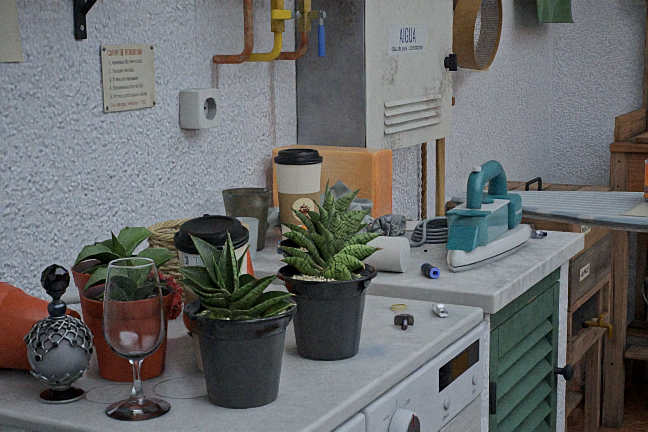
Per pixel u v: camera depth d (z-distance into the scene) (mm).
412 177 2733
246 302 1094
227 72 1944
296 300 1260
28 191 1515
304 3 2014
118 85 1667
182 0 1806
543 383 1923
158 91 1765
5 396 1161
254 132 2040
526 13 3469
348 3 2085
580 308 2973
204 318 1082
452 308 1494
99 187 1651
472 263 1690
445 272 1667
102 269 1210
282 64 2115
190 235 1123
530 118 3587
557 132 3801
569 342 2805
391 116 2209
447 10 2442
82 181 1613
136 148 1723
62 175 1574
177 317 1466
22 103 1493
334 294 1237
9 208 1484
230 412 1102
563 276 1948
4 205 1475
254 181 2051
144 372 1202
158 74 1760
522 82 3483
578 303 2855
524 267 1694
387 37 2165
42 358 1114
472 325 1462
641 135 3251
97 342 1203
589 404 3212
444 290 1563
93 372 1237
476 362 1479
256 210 1816
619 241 3259
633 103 3665
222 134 1943
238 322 1071
